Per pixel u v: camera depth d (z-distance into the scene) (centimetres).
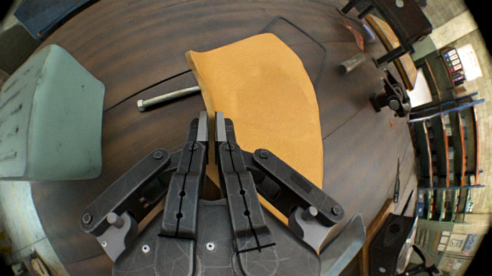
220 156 7.7
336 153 21.5
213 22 20.1
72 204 11.4
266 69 15.9
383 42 49.9
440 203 117.2
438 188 110.6
